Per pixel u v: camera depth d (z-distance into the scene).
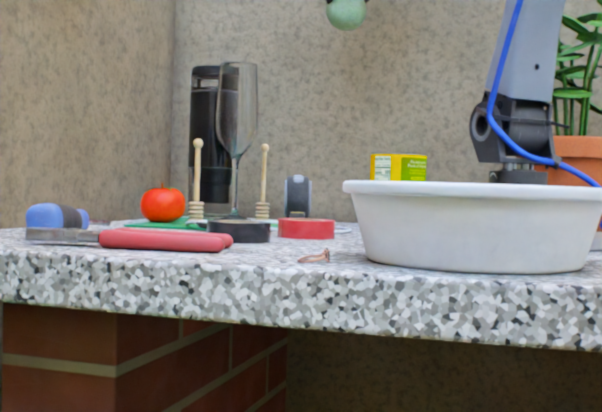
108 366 0.675
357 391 1.243
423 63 1.211
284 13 1.277
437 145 1.205
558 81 1.152
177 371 0.797
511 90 0.826
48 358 0.693
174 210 0.979
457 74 1.196
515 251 0.517
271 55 1.284
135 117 1.210
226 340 0.928
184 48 1.329
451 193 0.508
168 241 0.616
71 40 1.031
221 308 0.537
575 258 0.542
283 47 1.278
